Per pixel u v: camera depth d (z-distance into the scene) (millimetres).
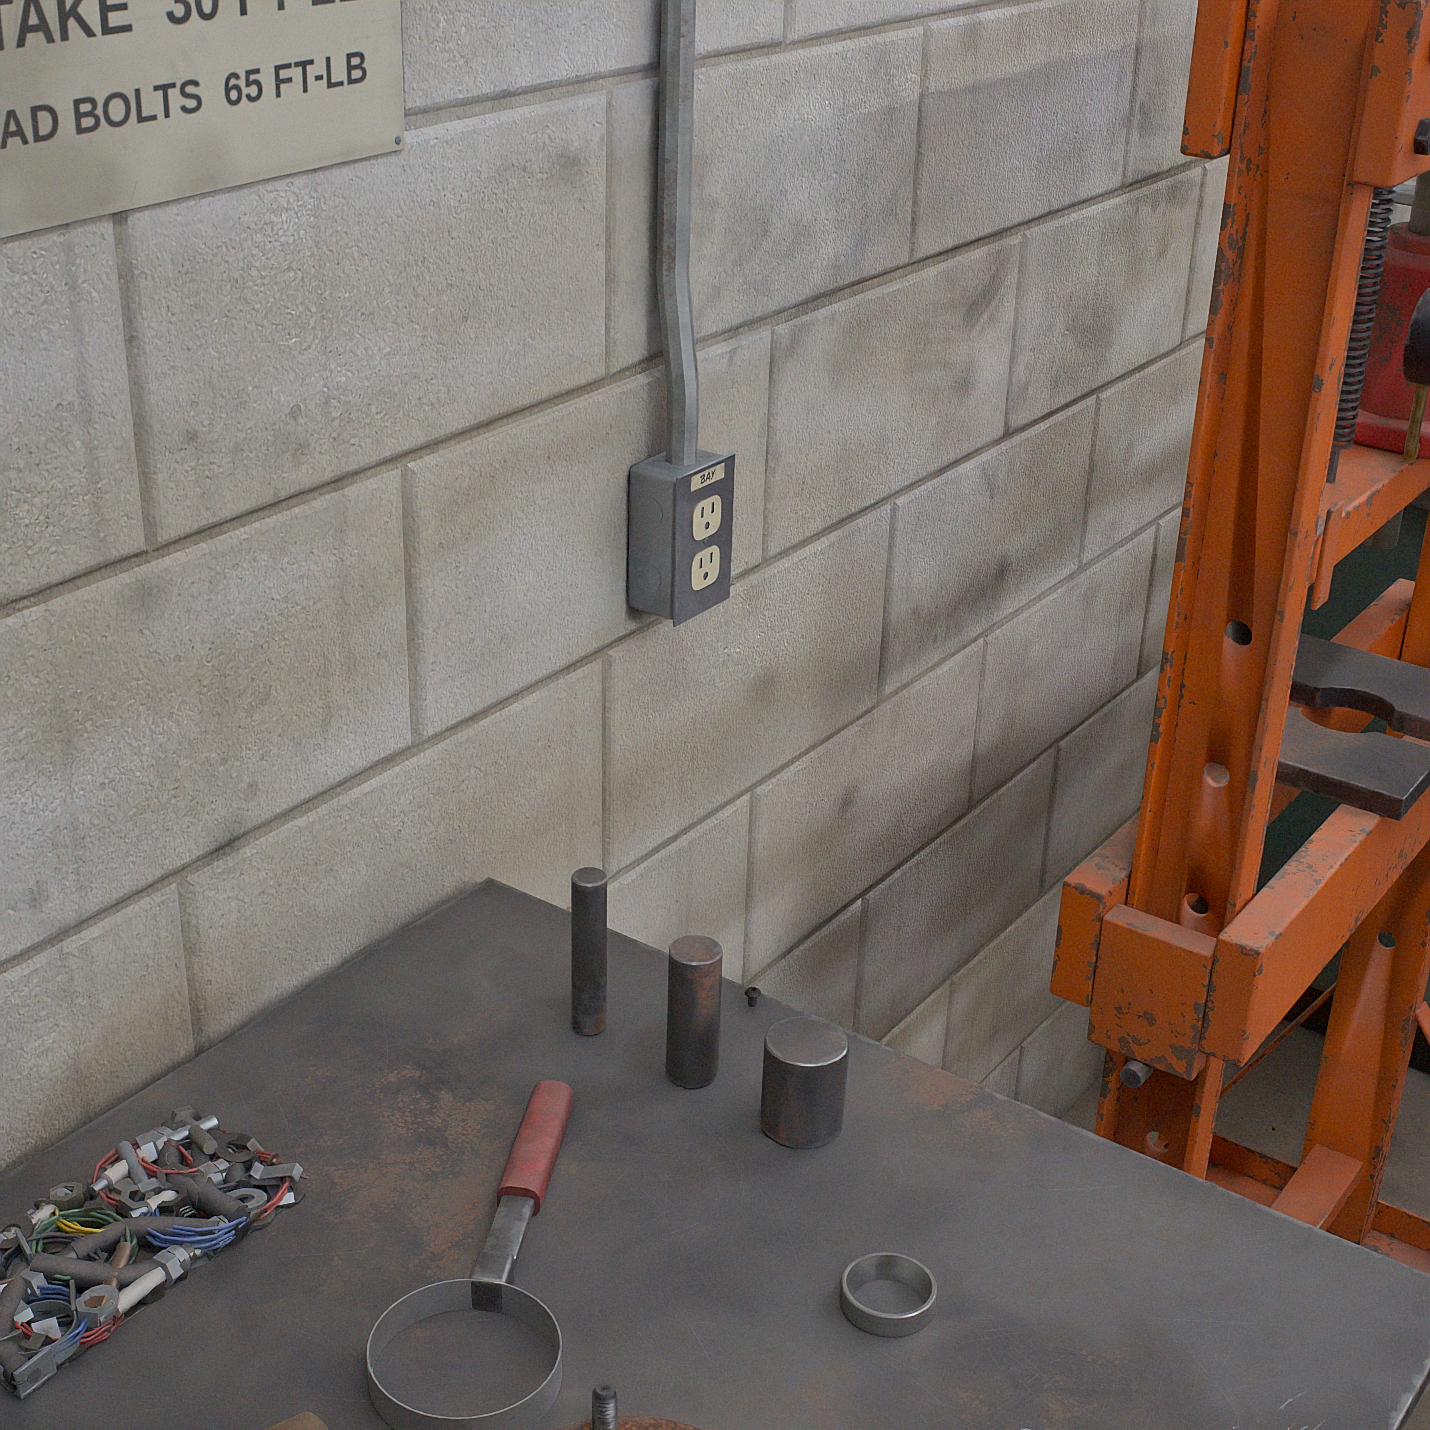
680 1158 1188
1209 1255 1126
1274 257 1442
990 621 2061
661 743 1620
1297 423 1476
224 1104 1219
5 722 1083
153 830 1194
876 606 1850
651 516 1477
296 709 1265
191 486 1142
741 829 1765
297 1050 1269
